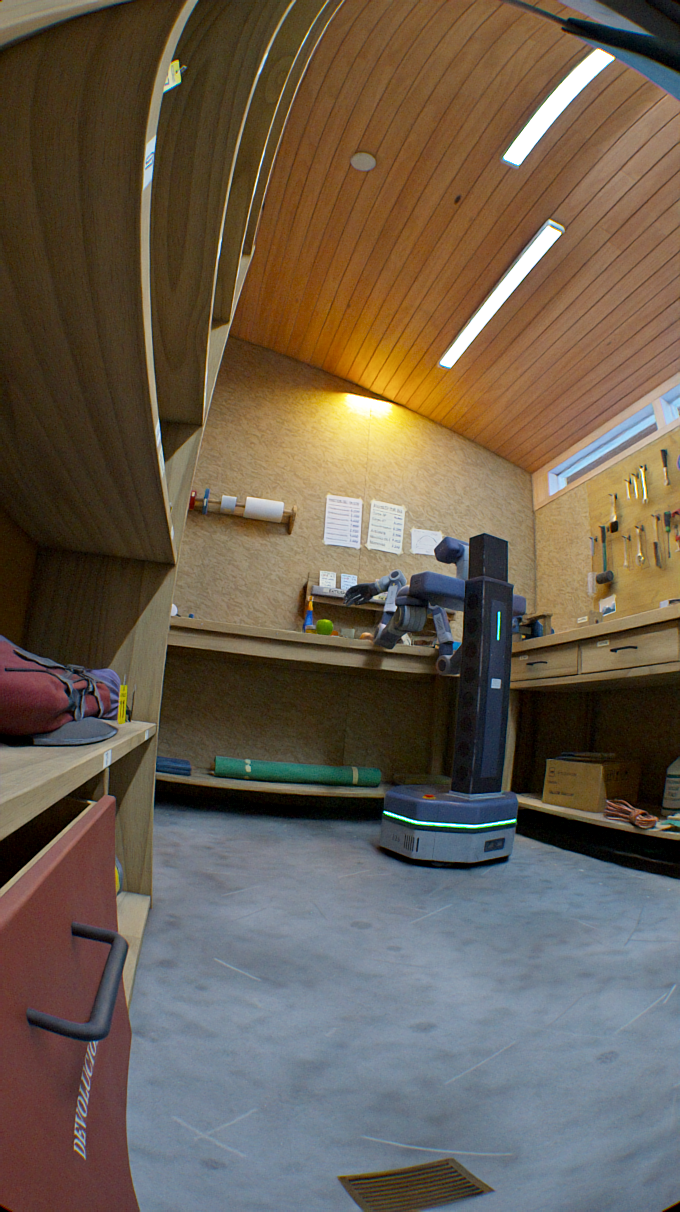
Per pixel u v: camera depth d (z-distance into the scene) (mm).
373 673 2916
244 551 2891
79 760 401
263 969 804
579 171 1202
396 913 1184
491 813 1653
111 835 470
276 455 3034
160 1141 208
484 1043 524
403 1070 465
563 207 1444
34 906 202
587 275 1754
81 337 382
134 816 1049
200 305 797
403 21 568
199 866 1425
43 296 315
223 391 3027
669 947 720
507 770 2350
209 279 729
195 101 335
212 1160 192
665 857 1460
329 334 2853
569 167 1206
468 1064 465
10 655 418
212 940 906
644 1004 511
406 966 857
